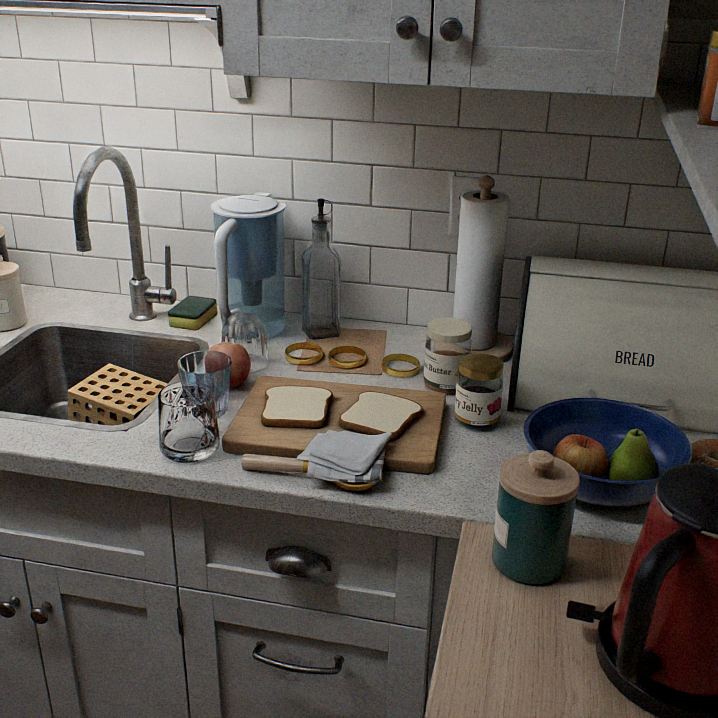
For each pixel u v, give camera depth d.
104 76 1.672
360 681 1.394
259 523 1.292
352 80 1.263
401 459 1.266
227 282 1.564
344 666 1.388
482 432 1.381
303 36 1.259
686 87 1.413
